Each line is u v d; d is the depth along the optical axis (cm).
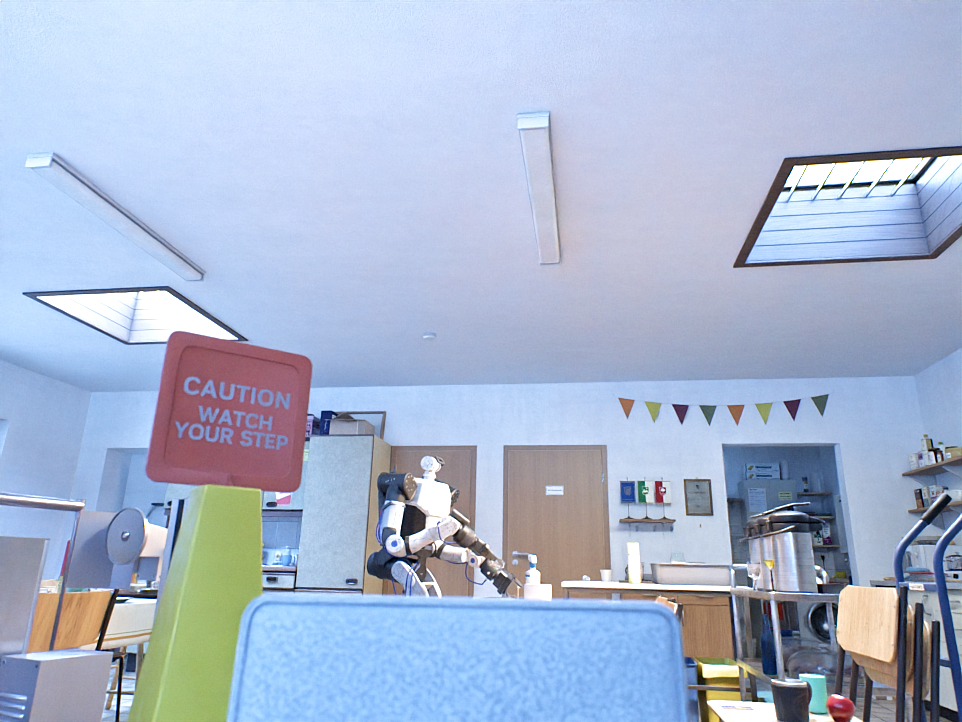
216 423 112.2
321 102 260.0
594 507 600.3
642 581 542.1
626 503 592.5
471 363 588.0
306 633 62.4
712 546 578.4
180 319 548.0
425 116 266.7
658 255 379.3
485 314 473.6
